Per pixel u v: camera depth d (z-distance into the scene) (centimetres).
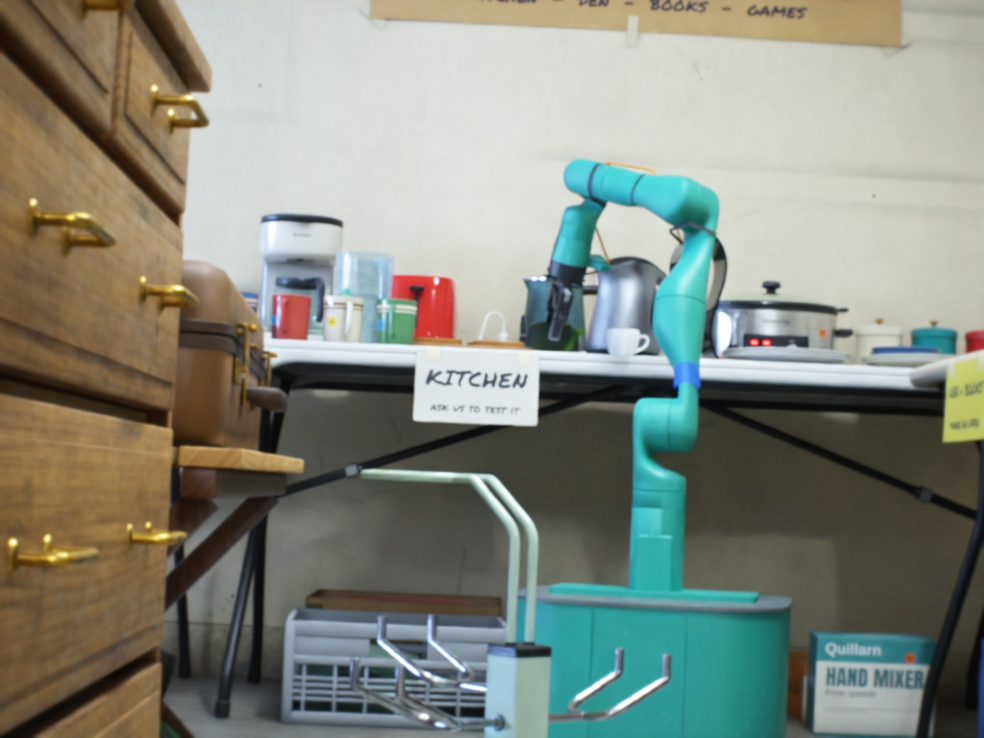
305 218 390.7
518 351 347.3
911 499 428.6
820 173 433.2
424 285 392.7
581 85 432.9
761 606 291.4
